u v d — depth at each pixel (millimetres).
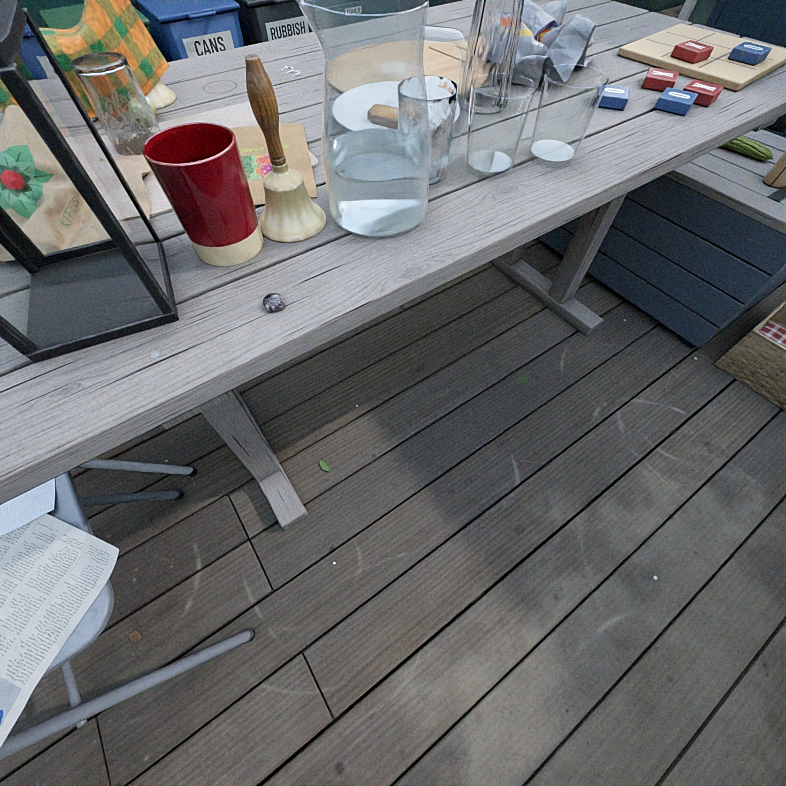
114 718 788
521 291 1475
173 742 767
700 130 604
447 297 1458
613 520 1003
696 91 644
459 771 743
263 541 976
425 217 478
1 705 444
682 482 1059
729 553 959
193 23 1528
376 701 802
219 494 1043
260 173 525
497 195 504
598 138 590
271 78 721
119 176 371
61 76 306
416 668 832
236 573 936
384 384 1240
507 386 1235
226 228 392
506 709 794
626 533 985
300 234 448
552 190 511
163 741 768
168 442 1128
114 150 564
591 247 1184
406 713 791
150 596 909
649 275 1297
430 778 738
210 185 354
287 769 745
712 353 1308
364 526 997
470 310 1422
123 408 327
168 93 658
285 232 446
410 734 773
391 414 1179
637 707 796
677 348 1320
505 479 1065
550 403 1200
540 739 769
